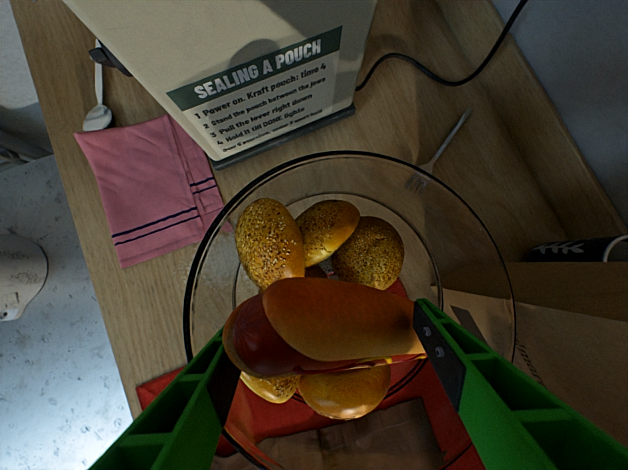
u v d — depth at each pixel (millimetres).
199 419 59
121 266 316
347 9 193
